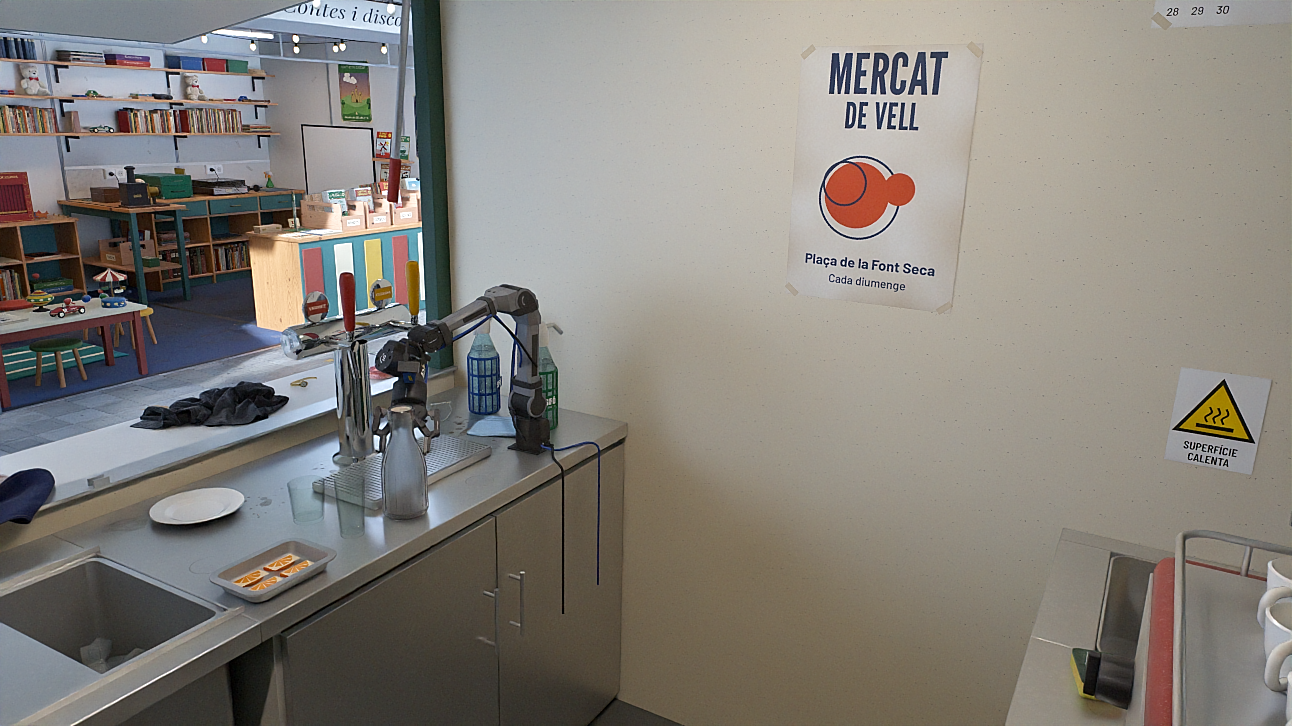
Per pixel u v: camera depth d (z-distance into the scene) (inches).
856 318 85.16
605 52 92.32
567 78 95.23
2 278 294.83
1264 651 29.06
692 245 92.14
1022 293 77.40
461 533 79.22
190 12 105.48
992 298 78.69
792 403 90.39
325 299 82.01
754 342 91.02
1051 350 77.25
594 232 97.74
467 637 81.68
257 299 283.58
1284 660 26.51
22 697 52.72
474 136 103.03
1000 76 74.64
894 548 88.34
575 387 103.66
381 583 70.91
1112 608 76.24
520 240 103.00
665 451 99.35
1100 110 71.66
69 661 56.01
